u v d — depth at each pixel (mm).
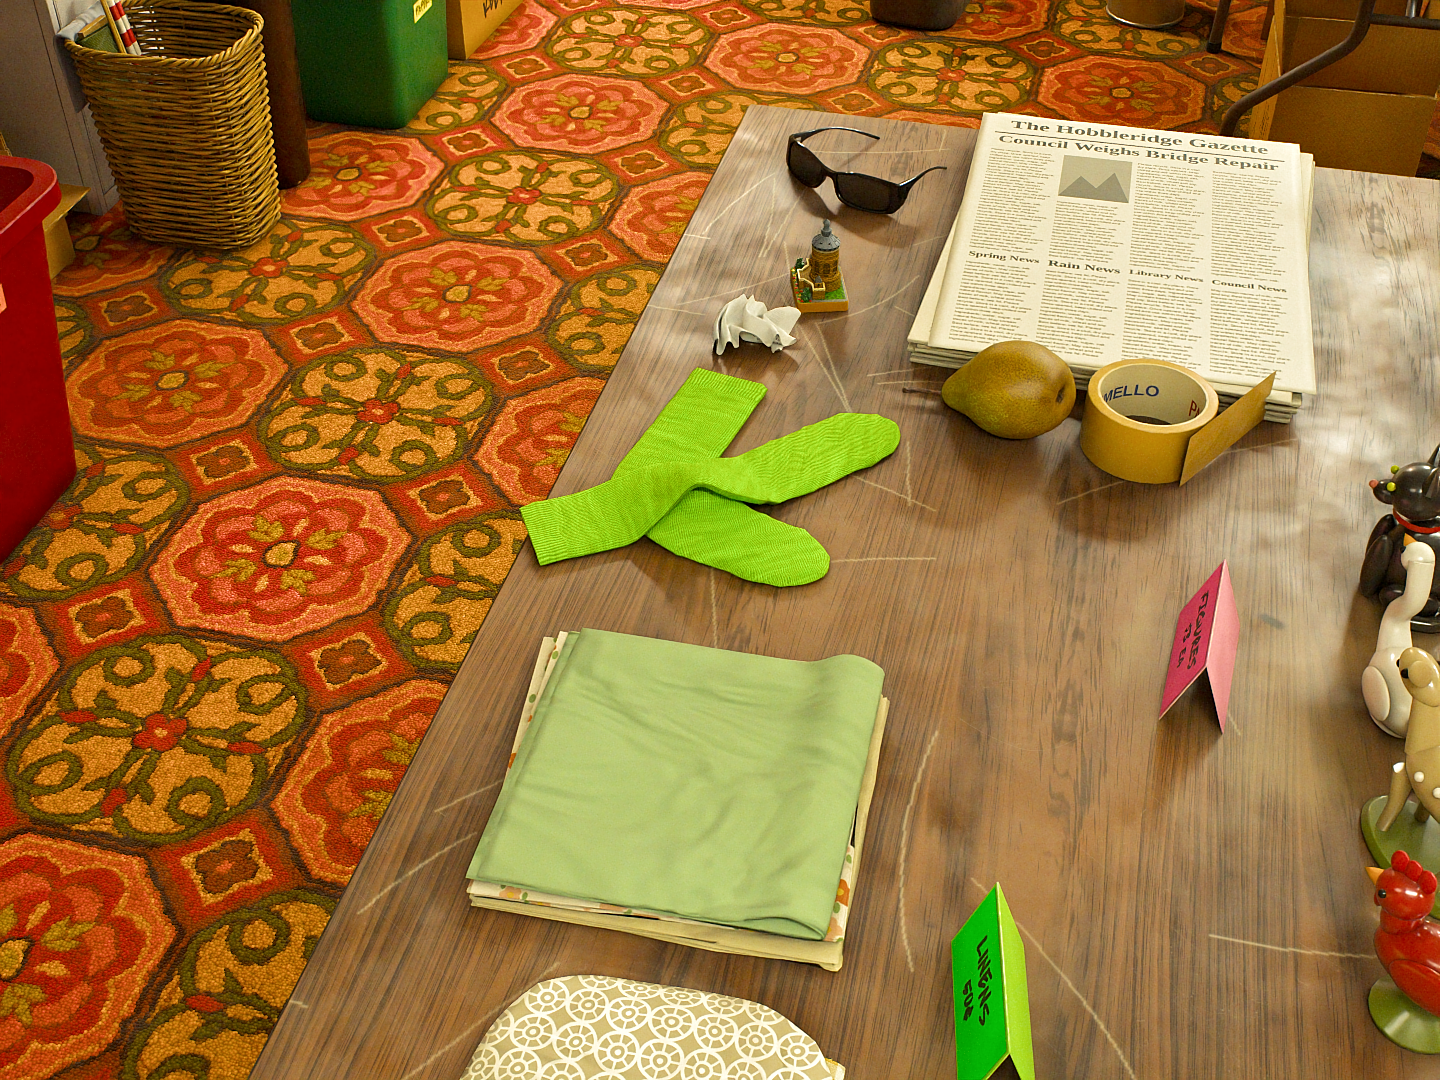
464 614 2242
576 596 1169
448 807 1025
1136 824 1014
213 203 2871
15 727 2087
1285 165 1586
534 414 2582
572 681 1081
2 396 2221
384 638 2207
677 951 945
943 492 1255
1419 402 1342
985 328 1377
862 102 3382
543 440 2532
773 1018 872
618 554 1202
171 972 1814
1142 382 1308
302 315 2792
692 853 978
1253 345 1358
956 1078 884
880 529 1223
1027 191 1549
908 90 3423
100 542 2354
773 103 3379
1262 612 1156
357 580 2294
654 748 1040
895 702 1091
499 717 1082
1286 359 1343
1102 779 1041
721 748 1040
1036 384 1250
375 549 2343
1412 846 990
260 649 2192
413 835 1008
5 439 2251
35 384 2292
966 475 1271
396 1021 911
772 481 1253
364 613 2244
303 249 2952
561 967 937
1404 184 1610
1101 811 1022
